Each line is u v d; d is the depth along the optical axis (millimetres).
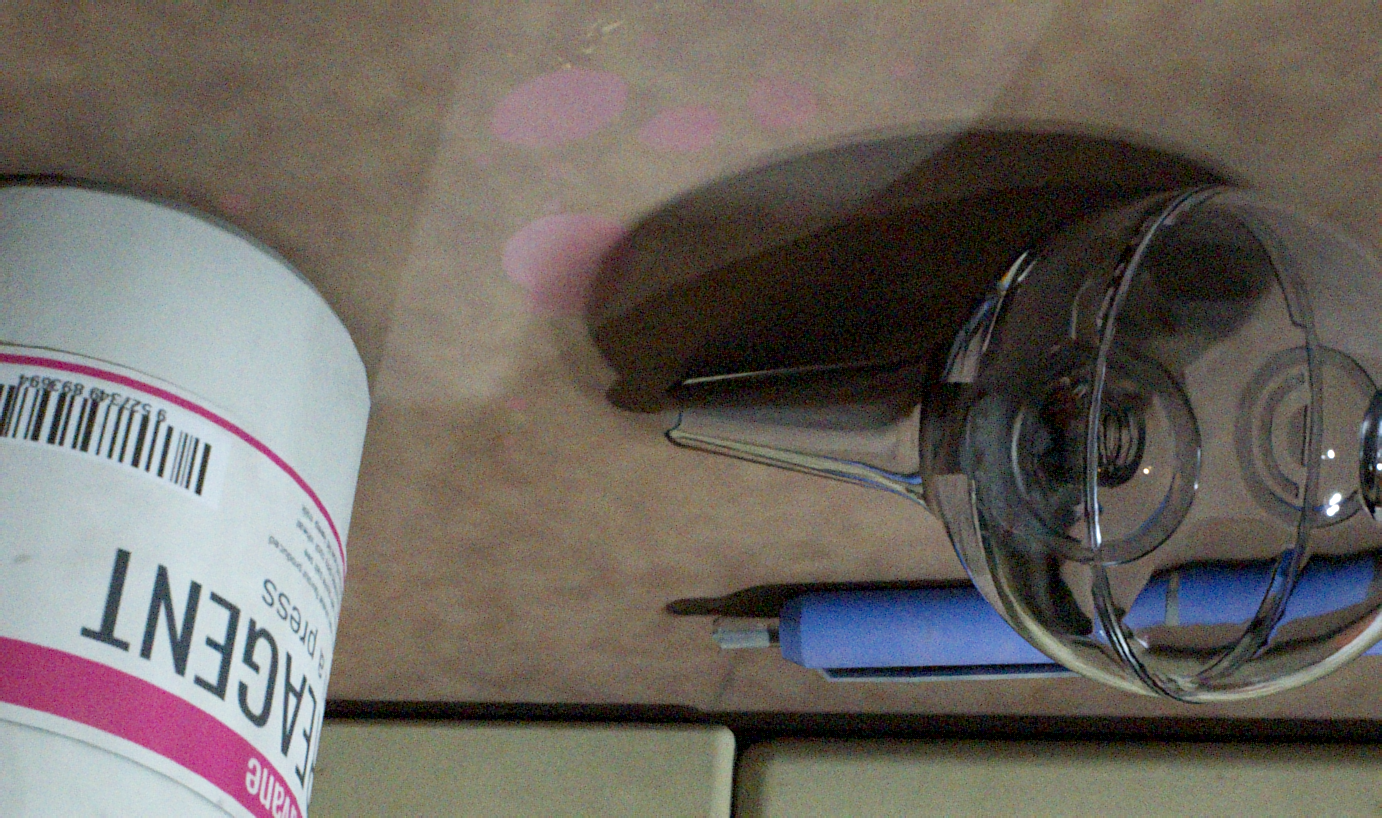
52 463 234
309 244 264
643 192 258
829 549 316
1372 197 257
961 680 344
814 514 309
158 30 235
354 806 339
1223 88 243
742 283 271
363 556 318
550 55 240
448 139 250
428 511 309
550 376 285
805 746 346
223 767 236
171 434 243
